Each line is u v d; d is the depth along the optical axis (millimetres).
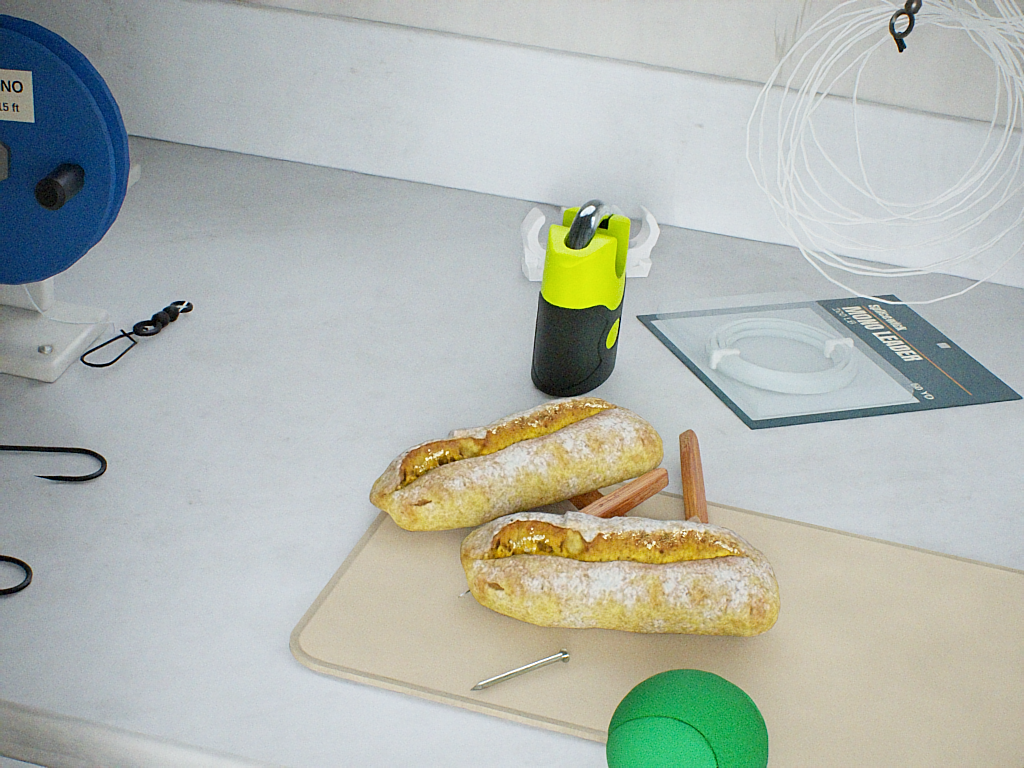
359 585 982
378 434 1124
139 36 1459
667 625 957
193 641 933
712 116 1392
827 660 961
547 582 953
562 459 1036
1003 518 1105
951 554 1065
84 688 892
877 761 892
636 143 1411
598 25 1399
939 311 1346
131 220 1355
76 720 872
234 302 1257
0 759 910
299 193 1423
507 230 1398
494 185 1447
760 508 1091
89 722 871
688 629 959
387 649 936
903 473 1140
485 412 1159
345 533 1029
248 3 1441
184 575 981
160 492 1048
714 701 815
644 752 811
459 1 1413
